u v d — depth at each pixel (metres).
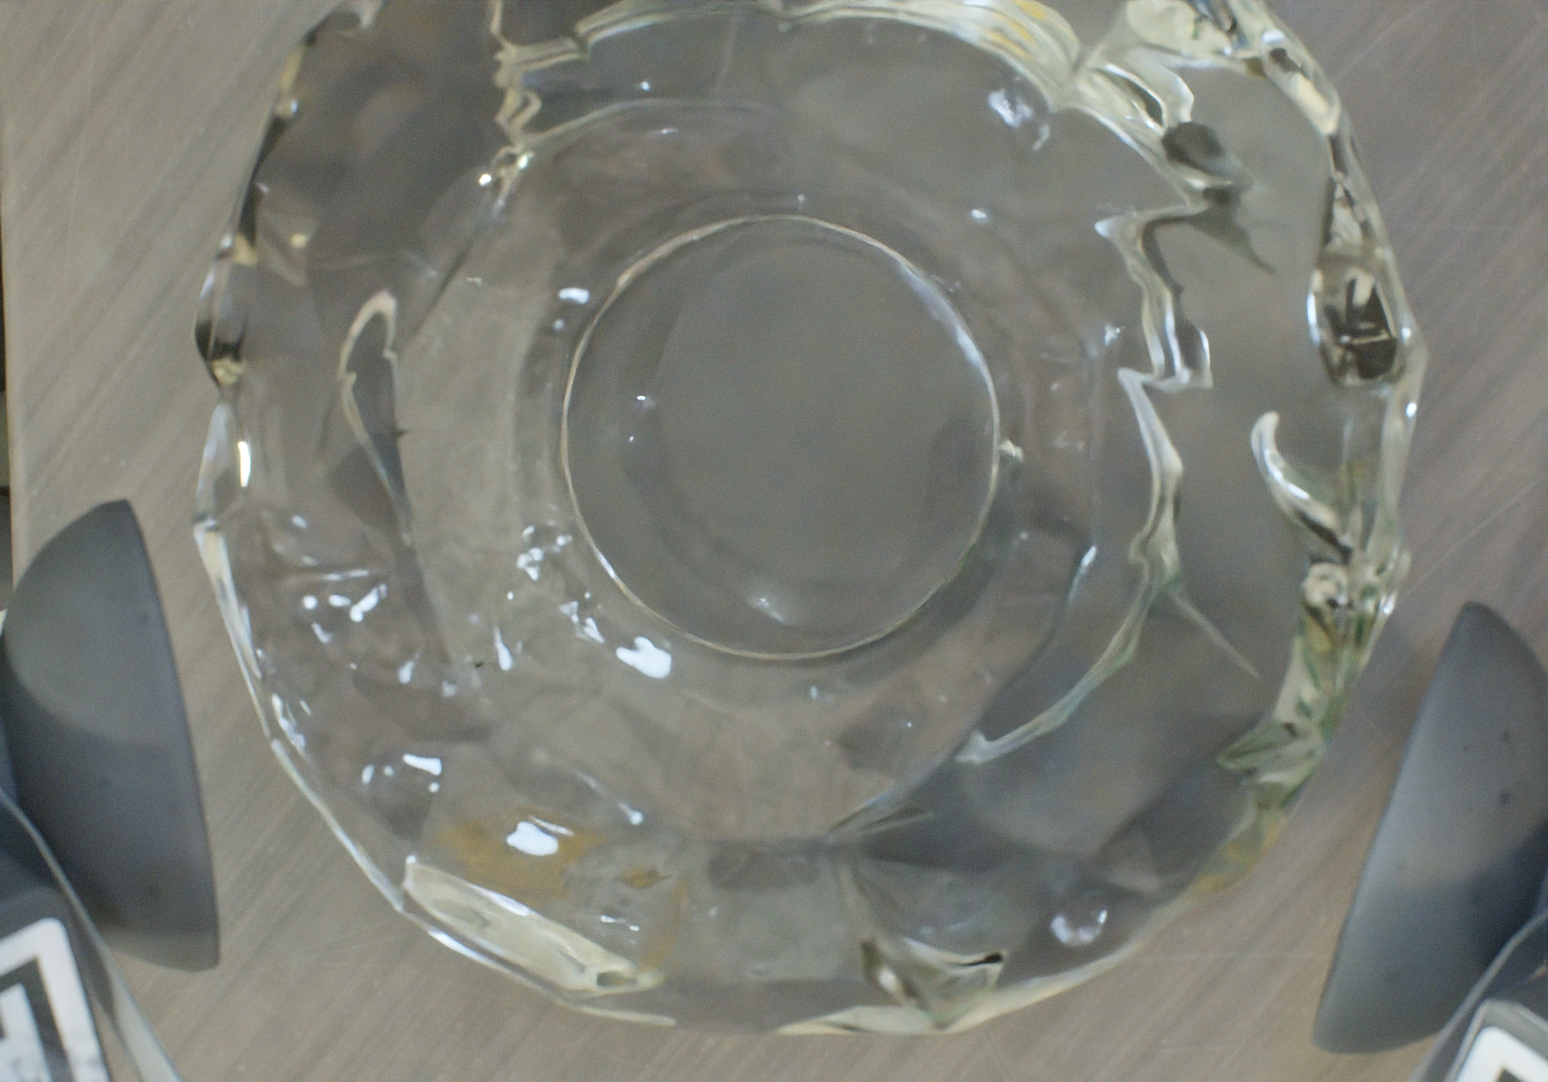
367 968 0.227
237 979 0.229
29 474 0.224
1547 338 0.200
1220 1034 0.215
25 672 0.161
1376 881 0.158
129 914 0.161
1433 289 0.201
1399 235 0.201
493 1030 0.226
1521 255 0.200
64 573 0.163
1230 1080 0.215
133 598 0.159
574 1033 0.225
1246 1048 0.214
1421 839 0.158
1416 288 0.202
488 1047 0.226
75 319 0.221
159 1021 0.231
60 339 0.222
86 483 0.224
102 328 0.221
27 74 0.218
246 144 0.216
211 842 0.227
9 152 0.220
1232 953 0.213
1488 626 0.168
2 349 0.974
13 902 0.141
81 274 0.220
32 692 0.159
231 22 0.214
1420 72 0.199
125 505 0.169
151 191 0.218
